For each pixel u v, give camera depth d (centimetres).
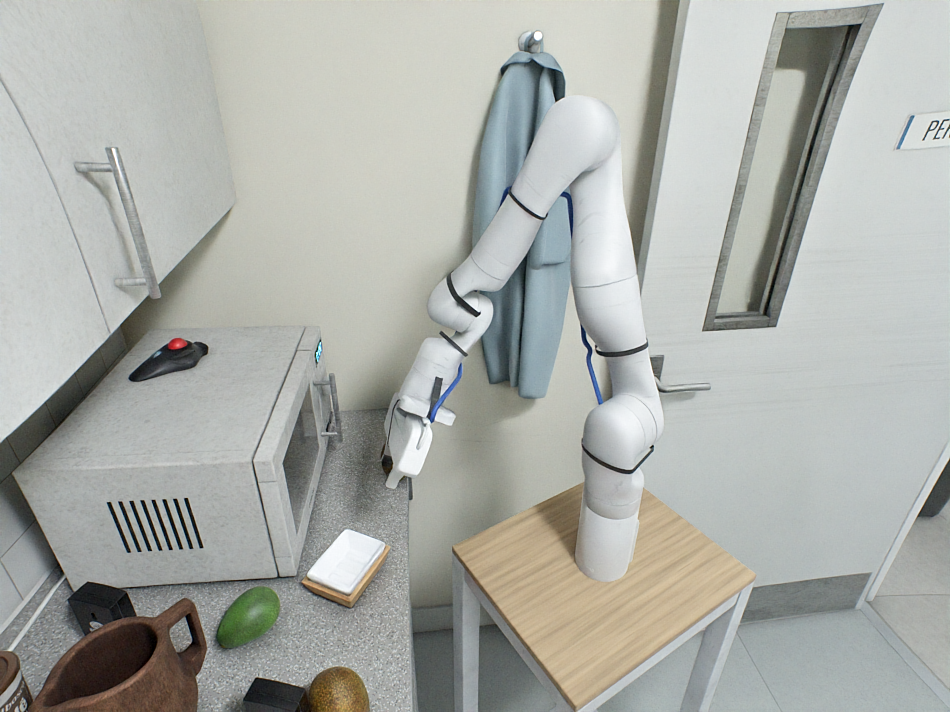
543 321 129.0
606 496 88.5
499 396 151.6
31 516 97.3
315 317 133.9
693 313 131.3
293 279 128.7
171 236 83.3
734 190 118.0
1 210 50.4
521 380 134.5
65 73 61.1
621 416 82.1
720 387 143.4
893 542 193.3
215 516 90.8
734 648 190.1
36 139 55.5
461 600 106.4
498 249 82.3
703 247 123.4
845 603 200.2
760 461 158.8
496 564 100.0
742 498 165.1
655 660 89.5
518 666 183.3
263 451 88.1
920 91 114.5
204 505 89.5
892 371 150.2
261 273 127.1
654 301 128.0
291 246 125.0
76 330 58.9
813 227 125.3
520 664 183.9
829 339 141.5
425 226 126.6
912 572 219.7
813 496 169.8
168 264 81.8
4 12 55.5
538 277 124.5
